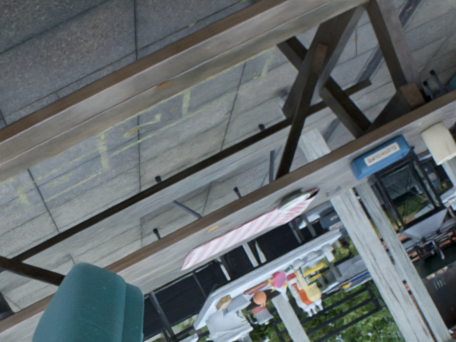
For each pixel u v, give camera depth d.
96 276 0.133
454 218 8.006
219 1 3.054
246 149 3.208
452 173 5.980
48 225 4.916
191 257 2.668
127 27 2.902
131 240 6.534
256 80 4.187
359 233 4.455
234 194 6.798
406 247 8.002
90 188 4.609
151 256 2.318
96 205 5.017
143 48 3.144
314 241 4.814
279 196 2.405
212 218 2.317
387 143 2.397
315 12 2.122
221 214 2.317
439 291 8.675
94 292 0.130
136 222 6.005
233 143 5.188
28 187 4.068
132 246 6.785
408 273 7.855
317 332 22.397
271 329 20.889
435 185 8.148
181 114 4.138
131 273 2.425
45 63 2.865
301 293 5.932
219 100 4.212
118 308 0.130
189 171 3.185
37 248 3.183
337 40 2.582
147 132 4.151
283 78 4.374
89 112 2.046
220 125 4.662
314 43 2.768
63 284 0.136
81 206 4.874
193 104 4.077
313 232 8.054
